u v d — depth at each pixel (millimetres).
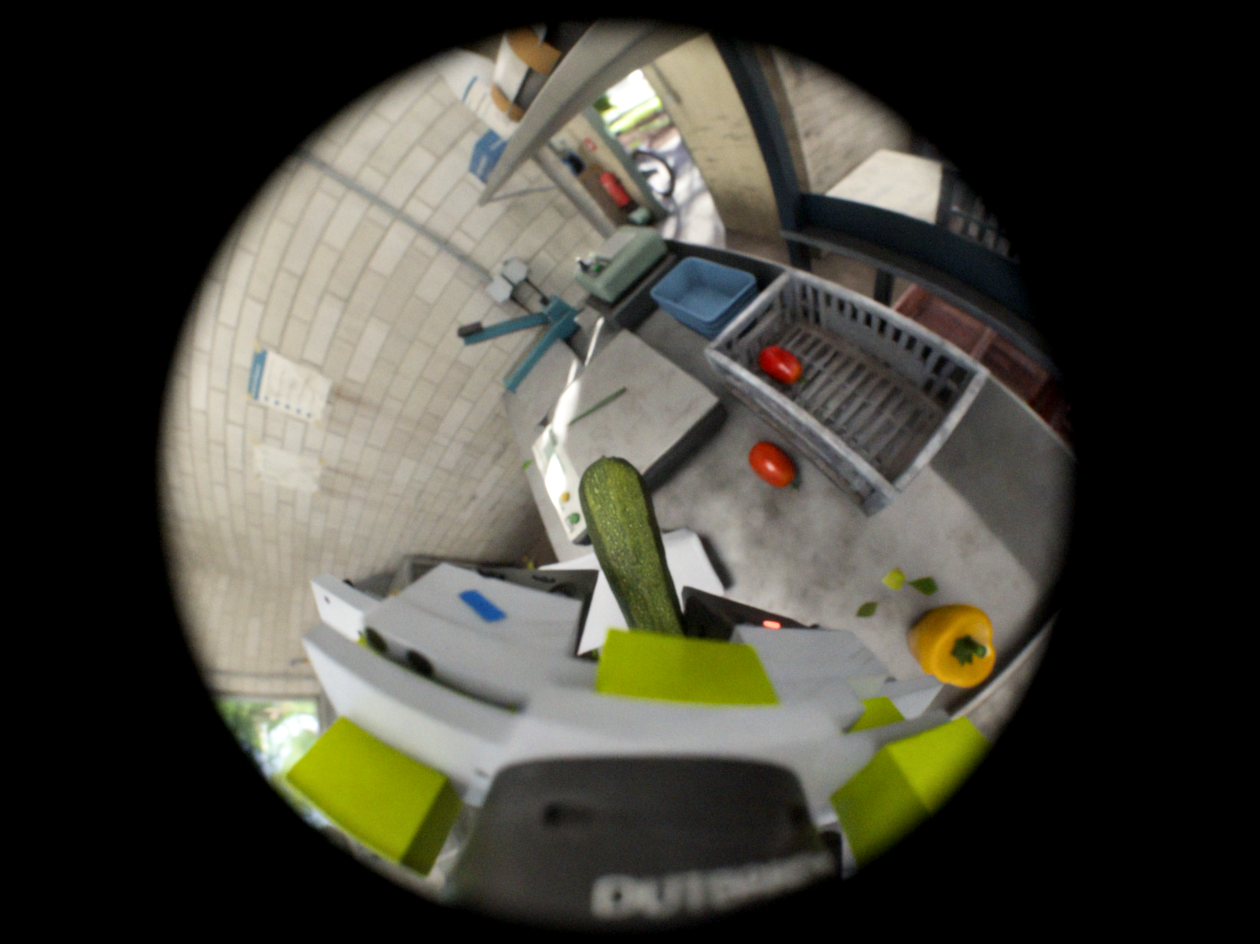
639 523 126
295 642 885
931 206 165
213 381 364
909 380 258
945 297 174
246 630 675
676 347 543
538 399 723
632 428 441
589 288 567
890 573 243
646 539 122
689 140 1077
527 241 692
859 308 249
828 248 280
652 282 546
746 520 379
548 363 752
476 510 1458
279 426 614
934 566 213
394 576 1391
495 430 1166
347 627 53
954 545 202
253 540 753
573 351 766
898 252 206
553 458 573
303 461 745
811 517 326
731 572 370
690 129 983
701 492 432
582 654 1470
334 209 348
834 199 220
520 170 520
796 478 351
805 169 746
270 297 379
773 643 59
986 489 185
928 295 590
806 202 260
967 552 189
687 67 556
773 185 255
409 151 347
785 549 336
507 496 1497
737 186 1226
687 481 452
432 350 799
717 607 91
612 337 678
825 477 326
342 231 402
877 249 225
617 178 1981
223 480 534
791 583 318
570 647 59
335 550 1104
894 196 202
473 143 407
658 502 473
